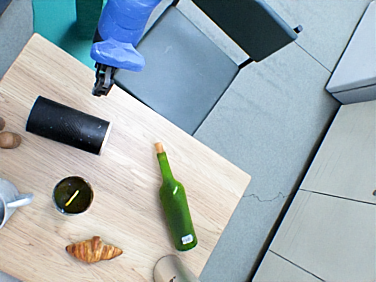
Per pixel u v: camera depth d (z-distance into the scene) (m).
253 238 1.947
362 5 2.188
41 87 0.930
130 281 1.001
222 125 1.892
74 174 0.954
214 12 1.165
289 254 1.687
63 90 0.947
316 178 1.831
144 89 1.278
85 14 1.341
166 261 0.987
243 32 1.163
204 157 1.072
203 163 1.071
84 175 0.963
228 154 1.902
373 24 1.974
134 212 1.005
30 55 0.922
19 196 0.853
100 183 0.976
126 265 0.997
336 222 1.537
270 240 1.980
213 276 1.872
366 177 1.531
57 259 0.941
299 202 1.843
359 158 1.634
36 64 0.926
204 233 1.071
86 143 0.878
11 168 0.907
